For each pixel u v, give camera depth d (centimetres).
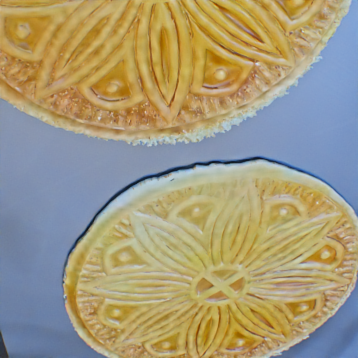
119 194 25.6
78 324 29.7
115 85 22.2
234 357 32.9
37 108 22.4
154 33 21.2
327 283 30.1
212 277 28.8
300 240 28.1
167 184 25.2
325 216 27.4
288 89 23.6
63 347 31.0
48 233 26.4
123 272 27.8
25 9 20.0
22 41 20.8
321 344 33.8
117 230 26.4
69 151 24.0
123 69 22.0
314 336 33.2
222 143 24.8
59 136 23.6
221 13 21.1
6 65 21.2
